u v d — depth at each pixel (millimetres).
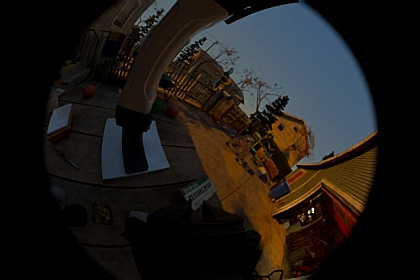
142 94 88
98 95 125
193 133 1993
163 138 320
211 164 1718
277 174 4680
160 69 73
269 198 2534
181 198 190
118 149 149
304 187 1594
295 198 1556
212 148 2130
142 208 125
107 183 89
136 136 165
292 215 1573
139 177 172
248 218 1251
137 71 59
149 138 252
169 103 2110
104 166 95
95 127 106
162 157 249
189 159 348
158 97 1918
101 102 140
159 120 362
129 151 168
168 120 408
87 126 76
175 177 255
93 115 102
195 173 322
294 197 1659
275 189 2635
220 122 4030
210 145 2157
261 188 2607
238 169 2334
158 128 331
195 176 312
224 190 1455
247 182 2203
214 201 283
